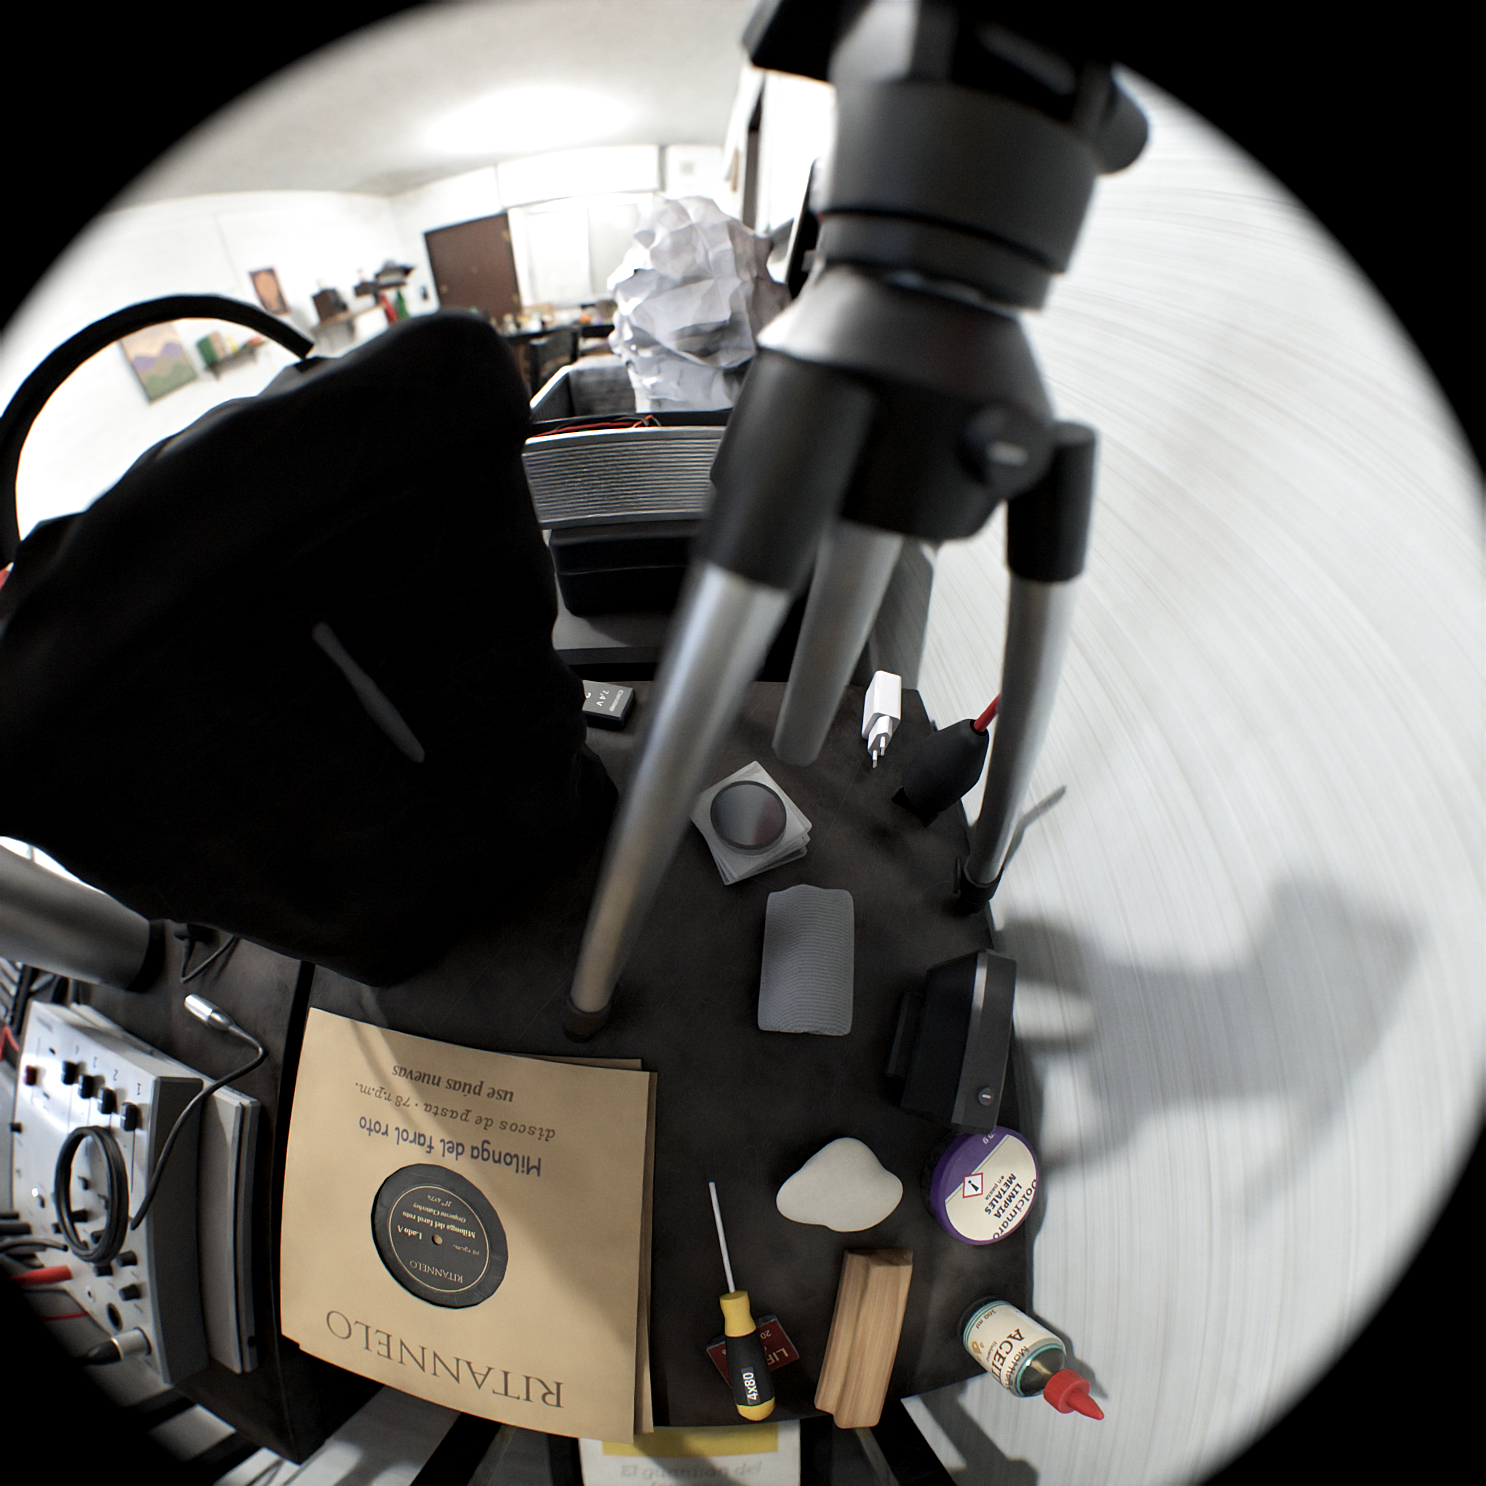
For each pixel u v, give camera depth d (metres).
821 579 0.118
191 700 0.086
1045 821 0.269
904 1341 0.157
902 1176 0.216
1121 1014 0.186
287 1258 0.145
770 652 0.970
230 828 0.116
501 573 0.139
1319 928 0.083
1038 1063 0.248
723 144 1.762
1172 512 0.139
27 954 0.117
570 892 0.306
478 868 0.257
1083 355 0.156
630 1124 0.221
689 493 0.383
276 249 1.131
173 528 0.056
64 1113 0.106
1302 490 0.069
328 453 0.072
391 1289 0.151
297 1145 0.188
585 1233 0.187
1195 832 0.151
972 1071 0.180
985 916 0.302
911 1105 0.213
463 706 0.175
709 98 1.006
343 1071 0.218
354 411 0.070
